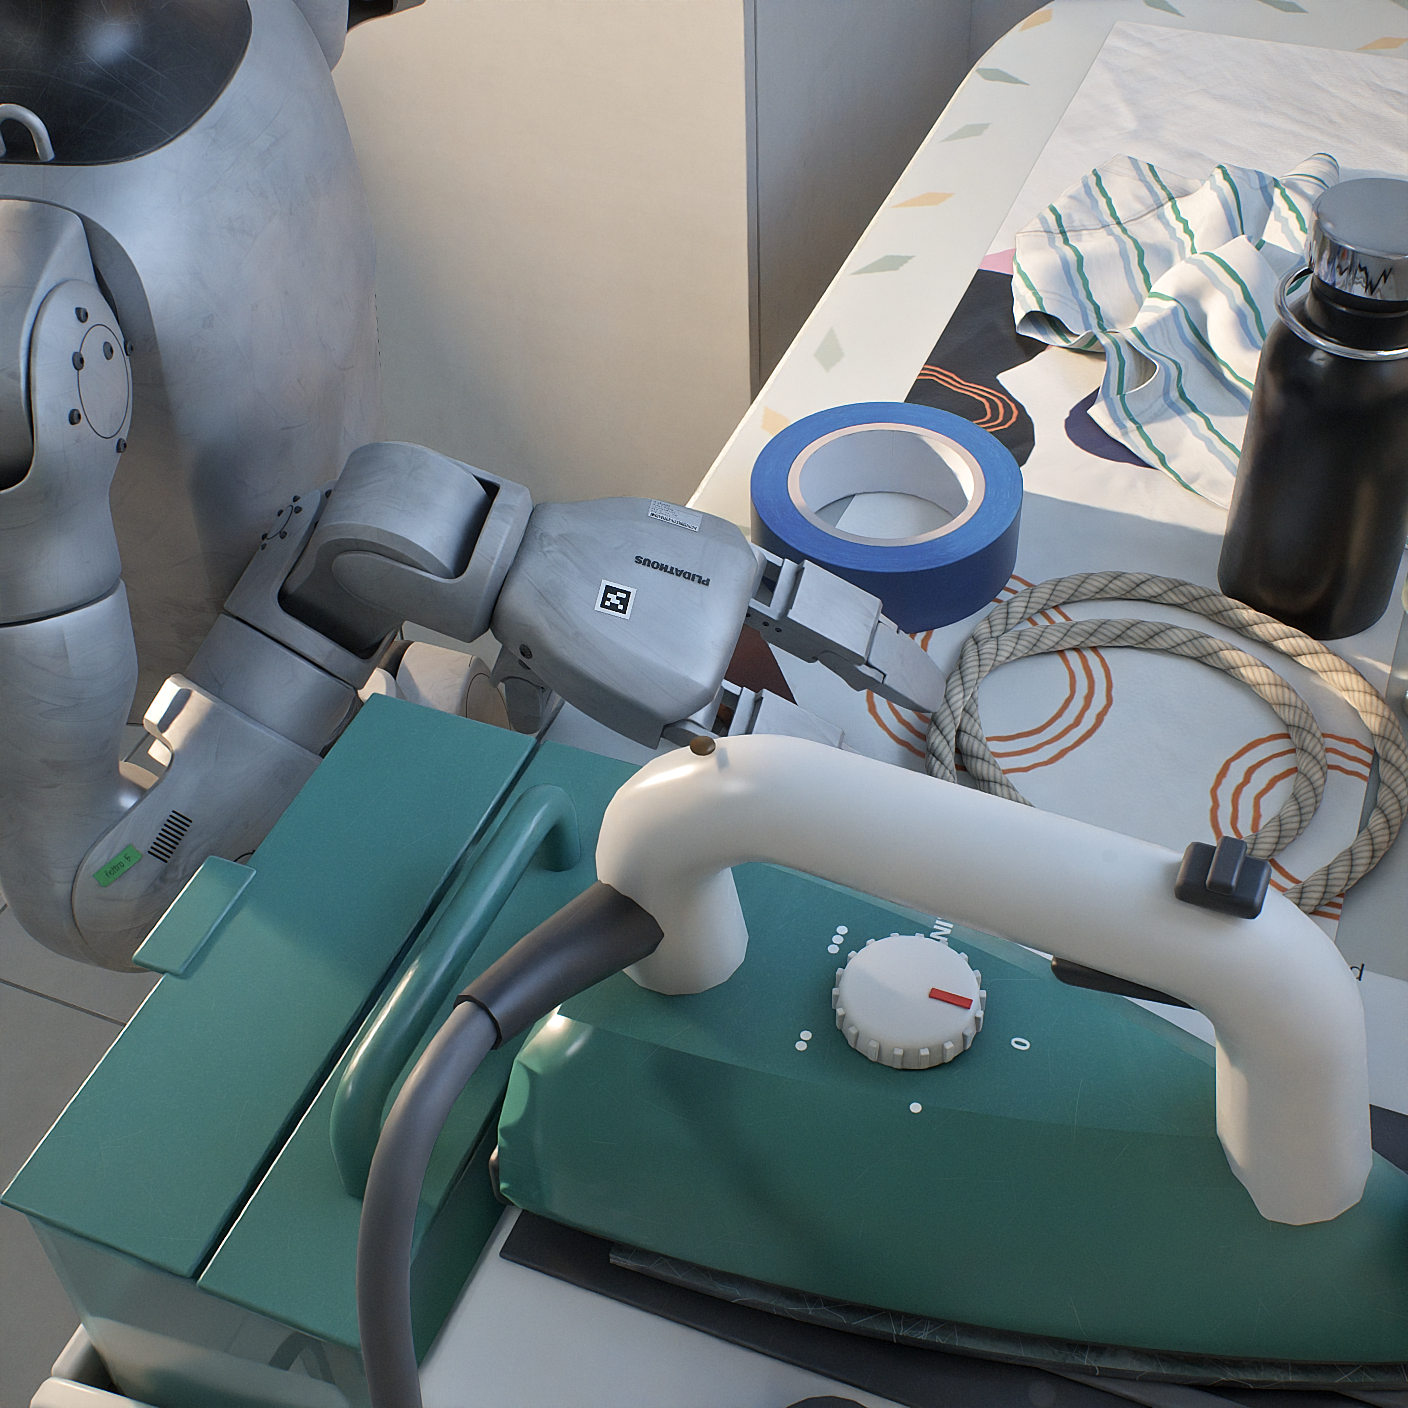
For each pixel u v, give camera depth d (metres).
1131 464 0.934
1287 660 0.837
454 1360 0.499
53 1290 1.621
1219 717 0.815
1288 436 0.785
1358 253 0.727
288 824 0.616
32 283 0.634
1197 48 1.224
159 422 0.714
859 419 0.905
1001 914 0.424
